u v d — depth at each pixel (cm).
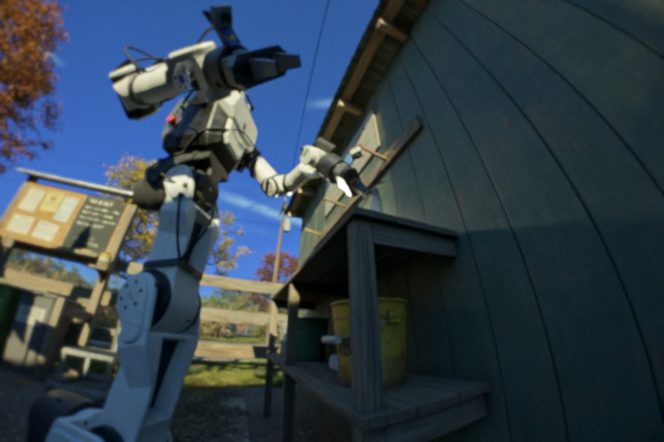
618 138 29.0
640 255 24.4
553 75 41.3
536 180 44.2
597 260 30.6
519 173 48.4
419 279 75.5
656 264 22.0
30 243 161.8
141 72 43.9
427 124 86.7
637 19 23.4
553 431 28.6
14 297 107.4
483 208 57.0
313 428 112.5
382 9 106.3
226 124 69.1
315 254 74.5
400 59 118.8
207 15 30.9
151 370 34.4
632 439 17.6
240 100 74.2
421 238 58.6
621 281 27.3
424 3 103.6
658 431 15.1
